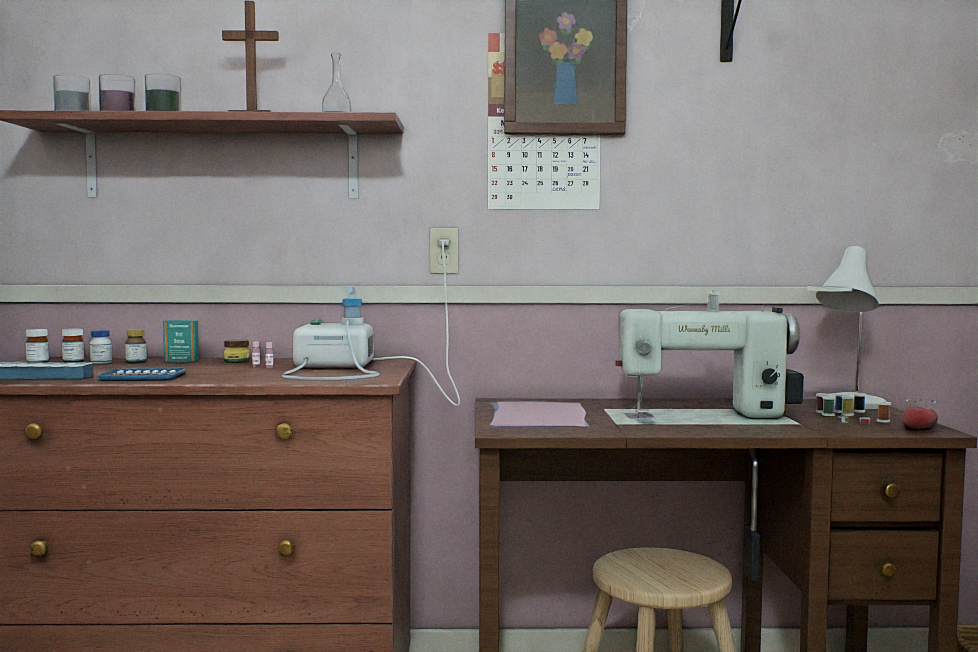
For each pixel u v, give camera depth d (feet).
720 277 7.280
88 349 7.251
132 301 7.196
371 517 5.873
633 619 7.508
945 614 5.874
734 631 7.482
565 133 7.104
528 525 7.427
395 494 6.082
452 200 7.196
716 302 6.370
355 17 7.066
